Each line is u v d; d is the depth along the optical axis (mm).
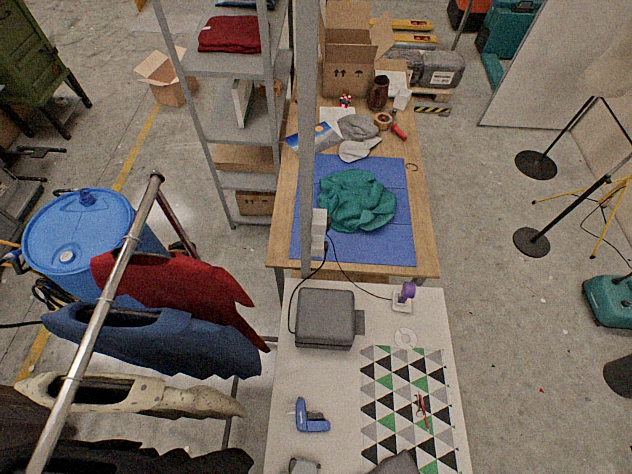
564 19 2495
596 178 2990
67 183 2897
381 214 1632
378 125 1964
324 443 1130
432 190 2911
